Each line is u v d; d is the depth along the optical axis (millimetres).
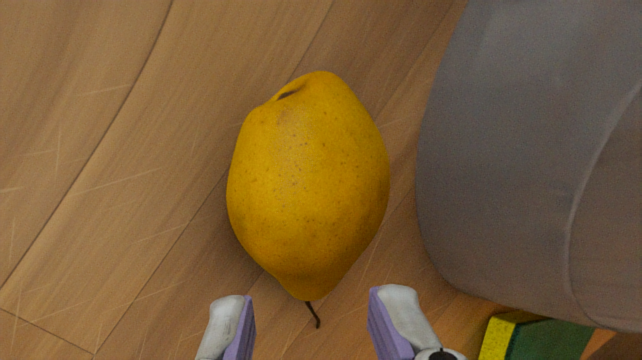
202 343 103
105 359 175
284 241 131
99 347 172
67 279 156
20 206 141
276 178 122
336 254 138
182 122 150
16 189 138
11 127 133
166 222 162
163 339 183
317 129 118
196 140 155
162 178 155
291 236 129
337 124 119
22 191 139
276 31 153
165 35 140
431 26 178
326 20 159
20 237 144
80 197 146
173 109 148
